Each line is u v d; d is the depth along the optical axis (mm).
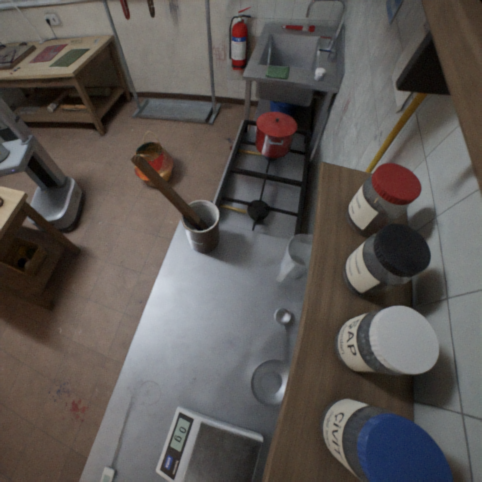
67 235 2099
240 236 909
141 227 2034
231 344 751
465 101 121
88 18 2161
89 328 1713
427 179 396
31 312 1818
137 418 682
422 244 289
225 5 1770
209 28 1743
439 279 322
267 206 1279
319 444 302
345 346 316
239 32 1801
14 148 1477
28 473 1324
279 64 1894
